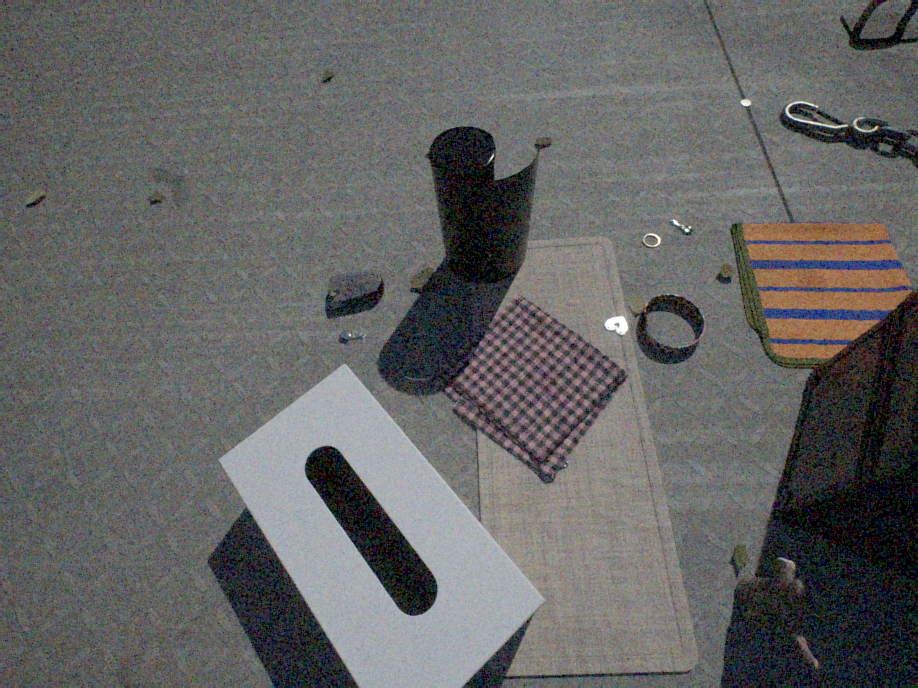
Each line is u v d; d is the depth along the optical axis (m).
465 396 0.532
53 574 0.482
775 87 0.730
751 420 0.506
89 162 0.755
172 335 0.601
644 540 0.458
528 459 0.497
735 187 0.648
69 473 0.529
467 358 0.554
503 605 0.361
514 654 0.424
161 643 0.449
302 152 0.734
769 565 0.445
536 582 0.448
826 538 0.446
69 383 0.579
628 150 0.691
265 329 0.596
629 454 0.495
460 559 0.377
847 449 0.390
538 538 0.465
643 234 0.623
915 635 0.414
